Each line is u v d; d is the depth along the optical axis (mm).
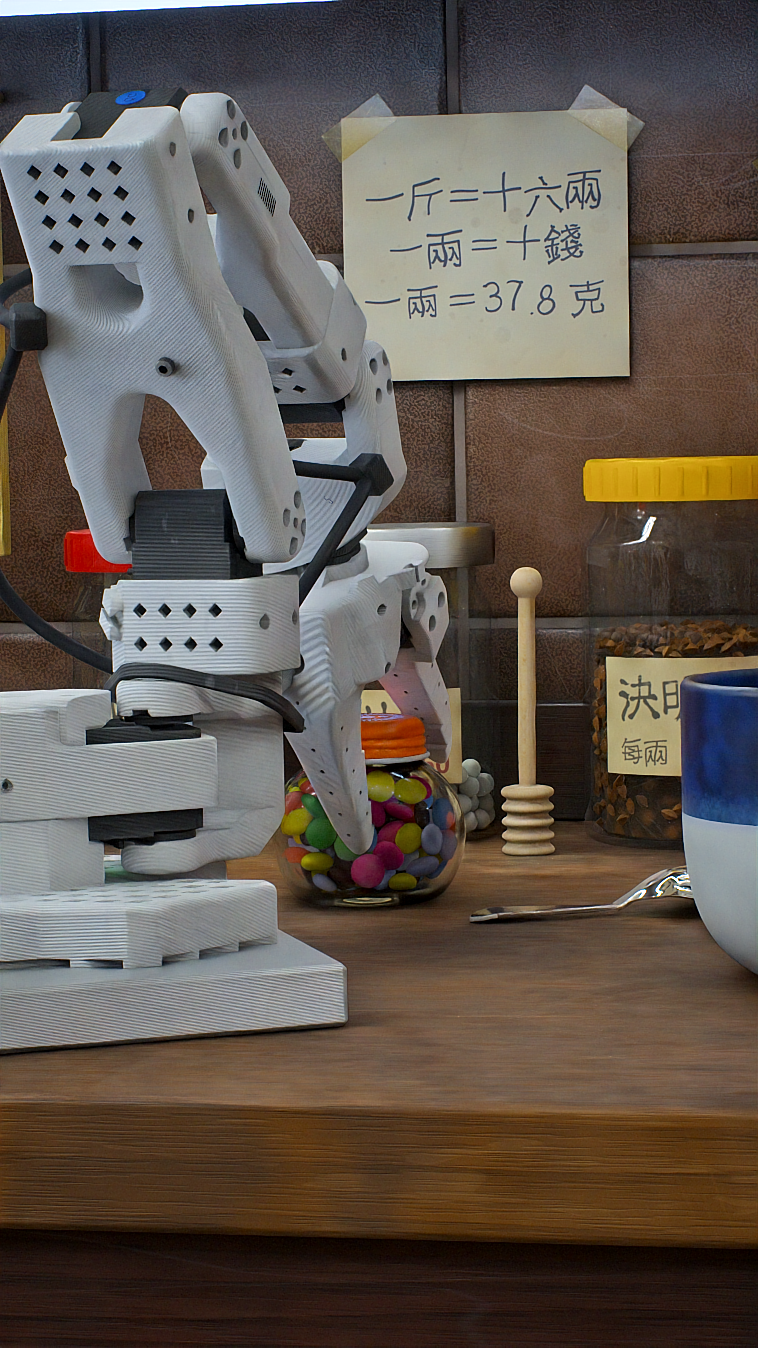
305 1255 776
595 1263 763
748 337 1267
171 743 877
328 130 1292
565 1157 740
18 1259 791
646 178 1269
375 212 1286
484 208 1277
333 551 952
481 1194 744
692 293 1270
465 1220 746
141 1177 760
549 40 1272
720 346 1269
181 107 862
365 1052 807
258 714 919
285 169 1297
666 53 1264
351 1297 775
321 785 1022
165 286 855
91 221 850
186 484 1315
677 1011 855
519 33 1275
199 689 893
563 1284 765
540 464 1287
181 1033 826
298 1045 818
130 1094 761
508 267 1277
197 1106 756
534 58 1274
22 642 1334
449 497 1295
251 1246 779
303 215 1297
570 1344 766
